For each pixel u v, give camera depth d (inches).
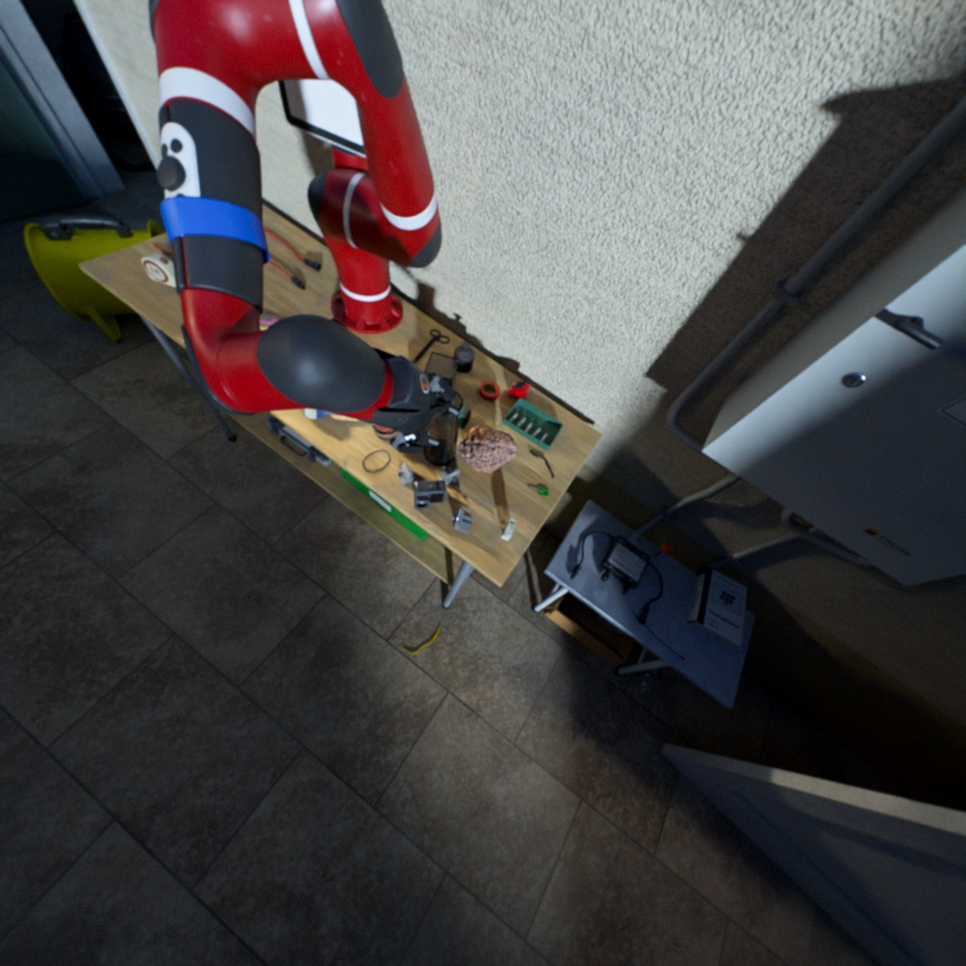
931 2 16.67
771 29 19.44
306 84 27.36
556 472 39.29
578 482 54.25
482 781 50.22
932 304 17.60
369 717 50.79
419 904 43.69
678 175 25.35
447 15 26.41
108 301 61.73
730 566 48.48
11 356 62.96
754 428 26.40
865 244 22.73
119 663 47.85
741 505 40.97
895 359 19.67
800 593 44.90
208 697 48.18
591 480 52.31
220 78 15.34
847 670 49.53
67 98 72.25
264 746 47.16
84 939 37.58
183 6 14.55
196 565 54.68
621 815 51.77
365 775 47.95
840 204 22.19
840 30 18.36
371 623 56.08
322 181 29.45
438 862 45.67
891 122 19.33
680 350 33.24
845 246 23.25
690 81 22.19
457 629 58.24
